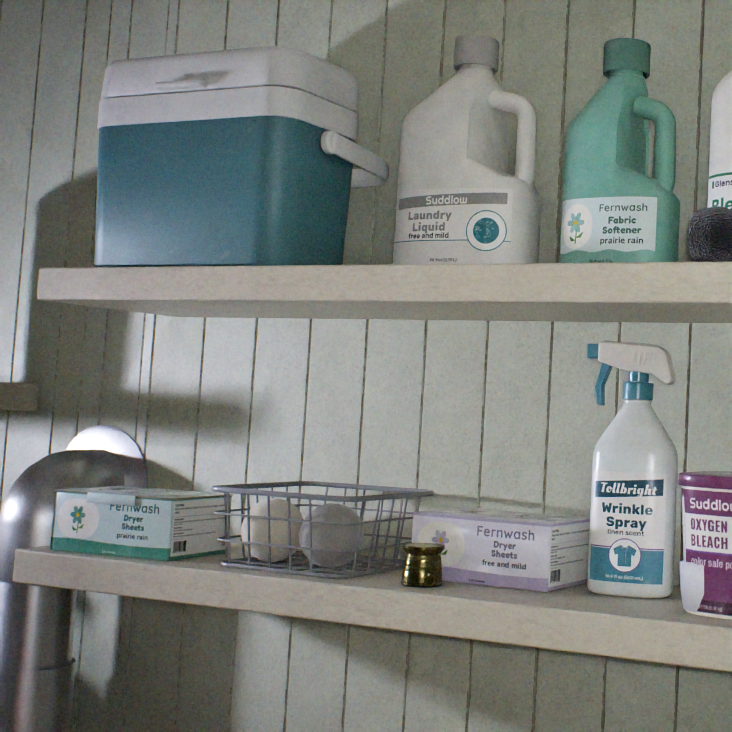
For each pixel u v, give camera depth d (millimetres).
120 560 1423
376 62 1645
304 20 1698
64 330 1812
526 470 1501
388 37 1641
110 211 1493
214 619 1658
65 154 1845
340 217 1503
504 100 1450
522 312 1386
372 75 1645
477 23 1590
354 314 1529
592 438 1472
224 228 1424
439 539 1372
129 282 1456
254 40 1728
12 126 1893
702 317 1348
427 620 1260
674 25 1483
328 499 1343
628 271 1212
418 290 1302
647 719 1412
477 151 1432
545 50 1548
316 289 1352
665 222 1343
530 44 1557
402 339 1587
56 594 1623
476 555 1351
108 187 1496
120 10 1831
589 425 1475
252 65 1427
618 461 1314
